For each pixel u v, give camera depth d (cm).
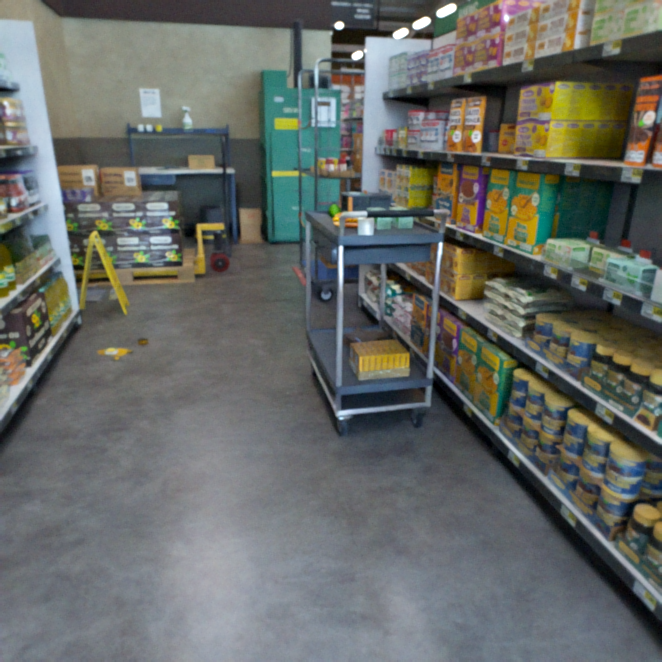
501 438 210.4
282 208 628.8
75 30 586.0
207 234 640.0
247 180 679.3
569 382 175.6
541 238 197.1
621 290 153.9
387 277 370.6
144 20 594.1
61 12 569.5
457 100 254.4
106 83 609.5
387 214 194.3
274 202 624.4
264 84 613.2
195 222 683.2
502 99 272.4
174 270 487.0
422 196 315.8
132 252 461.1
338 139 619.1
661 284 140.8
